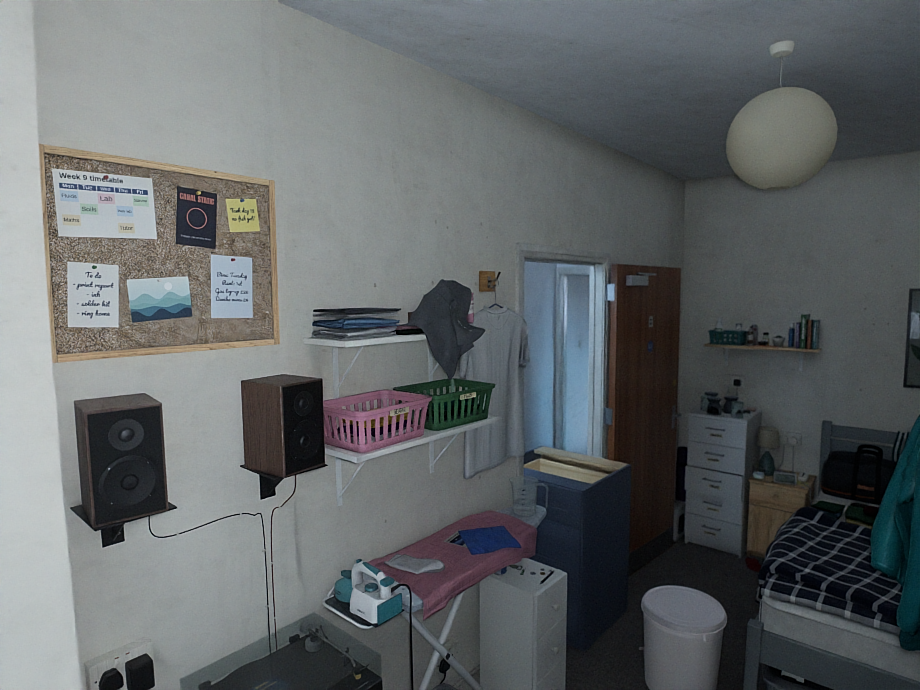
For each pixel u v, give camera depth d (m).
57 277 1.209
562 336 5.140
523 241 2.645
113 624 1.339
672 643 2.395
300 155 1.705
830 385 3.740
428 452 2.217
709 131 2.964
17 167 0.942
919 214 3.358
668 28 1.798
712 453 3.824
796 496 3.576
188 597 1.479
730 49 1.952
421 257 2.130
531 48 1.950
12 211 0.941
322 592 1.855
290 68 1.662
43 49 1.172
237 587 1.587
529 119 2.631
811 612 2.219
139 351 1.343
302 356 1.750
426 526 2.231
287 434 1.463
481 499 2.500
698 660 2.372
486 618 2.453
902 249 3.427
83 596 1.287
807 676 2.191
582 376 5.560
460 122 2.259
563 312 5.119
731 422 3.756
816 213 3.721
